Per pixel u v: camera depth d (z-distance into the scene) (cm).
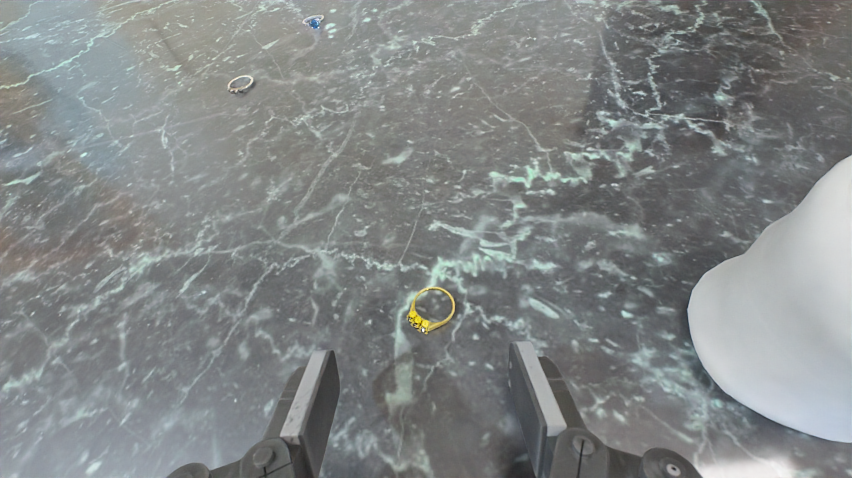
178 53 34.0
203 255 20.6
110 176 25.4
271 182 23.1
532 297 16.9
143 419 16.0
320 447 11.5
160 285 19.8
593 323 15.9
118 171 25.6
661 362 14.7
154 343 18.0
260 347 17.2
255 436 15.1
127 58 34.7
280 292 18.7
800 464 12.5
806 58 23.4
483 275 17.8
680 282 16.4
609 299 16.4
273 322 17.8
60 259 21.7
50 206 24.4
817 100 21.3
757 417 13.4
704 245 17.3
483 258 18.3
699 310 14.6
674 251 17.3
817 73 22.5
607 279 16.9
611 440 13.5
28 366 18.1
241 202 22.5
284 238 20.6
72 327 19.0
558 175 20.6
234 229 21.4
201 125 27.4
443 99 25.6
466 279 17.8
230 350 17.3
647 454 8.8
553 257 17.9
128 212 23.2
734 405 13.6
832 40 24.0
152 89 31.1
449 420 14.5
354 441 14.5
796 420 12.1
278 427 10.8
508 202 20.0
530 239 18.6
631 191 19.4
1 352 18.7
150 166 25.5
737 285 13.0
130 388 16.8
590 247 17.9
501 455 13.7
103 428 16.0
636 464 9.1
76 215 23.7
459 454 13.9
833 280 9.4
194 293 19.3
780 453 12.7
